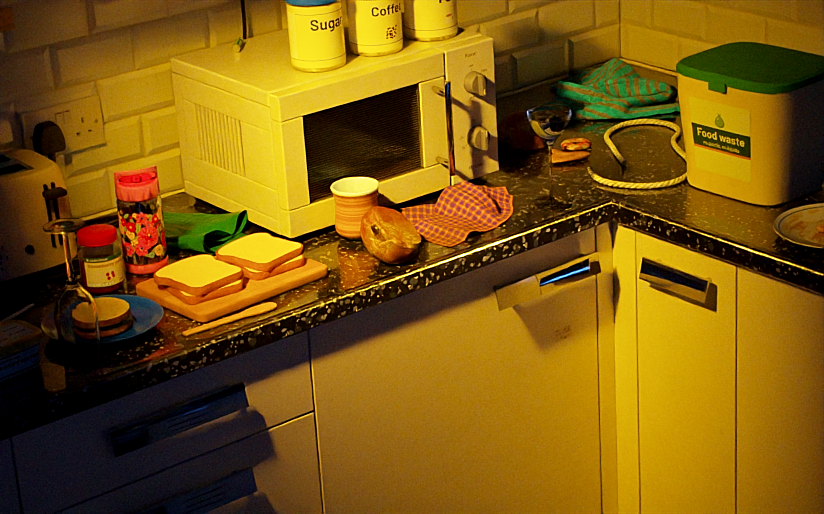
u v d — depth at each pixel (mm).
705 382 3220
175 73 3276
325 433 3012
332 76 3129
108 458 2766
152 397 2785
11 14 3045
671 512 3388
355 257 3075
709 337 3181
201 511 2859
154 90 3323
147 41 3289
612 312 3354
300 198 3116
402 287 3005
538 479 3350
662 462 3368
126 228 3027
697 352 3215
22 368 2726
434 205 3215
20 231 2978
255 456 2936
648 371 3329
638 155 3455
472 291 3130
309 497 3027
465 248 3084
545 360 3281
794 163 3166
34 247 3000
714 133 3196
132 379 2730
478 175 3348
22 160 3033
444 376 3141
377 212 3021
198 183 3318
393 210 3065
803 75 3115
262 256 2987
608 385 3399
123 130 3305
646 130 3582
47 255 3018
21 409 2631
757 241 3042
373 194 3108
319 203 3144
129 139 3318
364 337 3010
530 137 3488
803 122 3142
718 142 3197
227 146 3203
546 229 3170
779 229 3043
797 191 3197
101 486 2771
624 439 3434
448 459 3198
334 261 3064
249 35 3416
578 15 3905
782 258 2974
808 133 3163
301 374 2949
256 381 2898
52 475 2714
